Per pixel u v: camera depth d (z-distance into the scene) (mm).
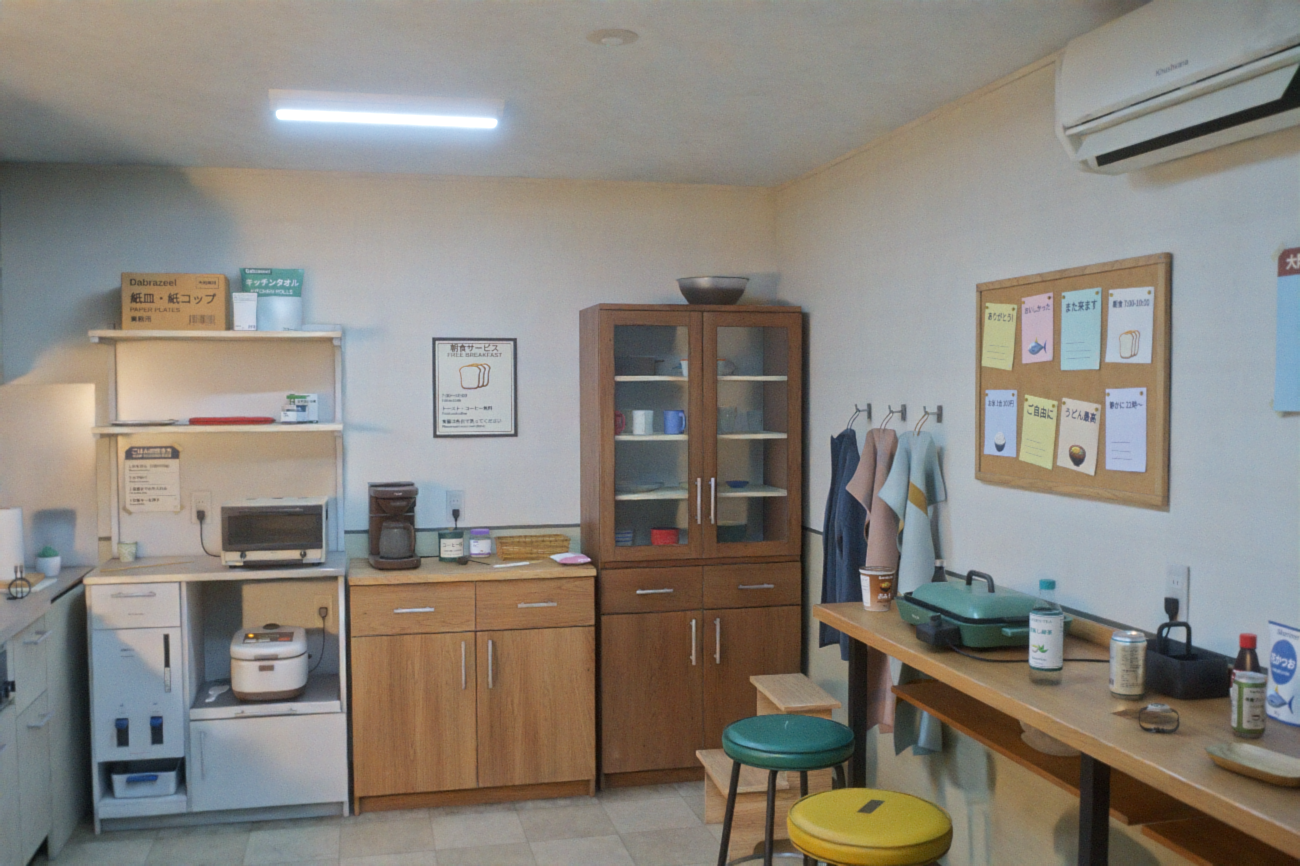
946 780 3492
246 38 2748
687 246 4785
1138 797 2324
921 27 2691
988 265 3225
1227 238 2318
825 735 2889
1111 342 2662
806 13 2593
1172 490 2493
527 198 4626
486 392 4616
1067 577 2877
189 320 4073
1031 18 2617
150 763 4146
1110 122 2377
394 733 4120
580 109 3491
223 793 3992
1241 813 1648
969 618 2644
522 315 4640
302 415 4246
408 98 3299
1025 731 2788
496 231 4603
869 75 3111
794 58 2951
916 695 3129
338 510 4463
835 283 4273
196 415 4344
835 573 3972
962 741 3396
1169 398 2499
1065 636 2696
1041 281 2933
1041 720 2151
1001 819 3186
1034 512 3018
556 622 4240
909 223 3688
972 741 3339
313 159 4218
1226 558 2334
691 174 4564
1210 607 2381
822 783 3762
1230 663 2324
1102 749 1970
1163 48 2174
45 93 3223
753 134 3843
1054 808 2936
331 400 4456
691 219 4784
